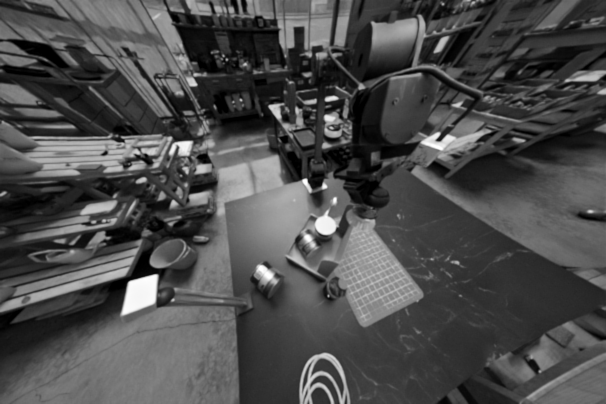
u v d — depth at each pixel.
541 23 4.881
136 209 1.672
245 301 0.551
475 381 0.687
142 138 1.393
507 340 0.519
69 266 1.182
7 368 1.141
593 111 2.237
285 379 0.450
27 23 2.357
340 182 0.962
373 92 0.188
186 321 1.195
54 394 1.055
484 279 0.618
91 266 1.183
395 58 0.202
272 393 0.437
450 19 2.449
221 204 1.913
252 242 0.707
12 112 2.805
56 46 2.481
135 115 2.423
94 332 1.195
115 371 1.075
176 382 1.025
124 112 2.359
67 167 1.159
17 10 2.127
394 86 0.164
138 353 1.111
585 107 2.019
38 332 1.225
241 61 2.867
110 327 1.203
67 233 1.096
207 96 2.870
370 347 0.489
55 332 1.215
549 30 3.525
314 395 0.435
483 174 2.236
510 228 1.703
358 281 0.600
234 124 3.322
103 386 1.047
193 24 2.665
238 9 2.780
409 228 0.753
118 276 1.125
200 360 1.071
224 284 1.343
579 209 1.856
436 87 0.168
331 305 0.554
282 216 0.798
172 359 1.082
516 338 0.524
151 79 2.706
